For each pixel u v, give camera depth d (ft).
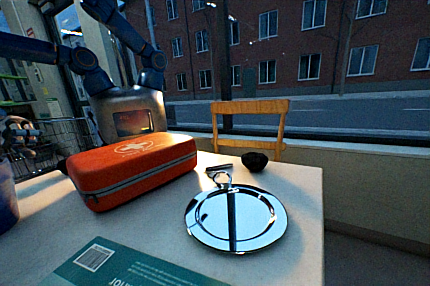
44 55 2.448
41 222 0.989
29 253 0.791
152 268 0.664
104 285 0.618
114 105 2.829
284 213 0.869
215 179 1.194
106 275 0.652
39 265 0.729
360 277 2.784
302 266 0.639
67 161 1.190
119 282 0.624
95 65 2.871
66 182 1.446
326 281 2.768
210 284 0.593
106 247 0.773
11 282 0.668
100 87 2.894
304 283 0.585
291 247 0.716
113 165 1.005
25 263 0.743
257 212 0.921
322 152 3.284
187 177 1.363
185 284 0.599
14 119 1.741
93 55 2.852
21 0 7.004
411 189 2.807
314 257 0.668
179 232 0.839
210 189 1.129
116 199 1.018
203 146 4.678
